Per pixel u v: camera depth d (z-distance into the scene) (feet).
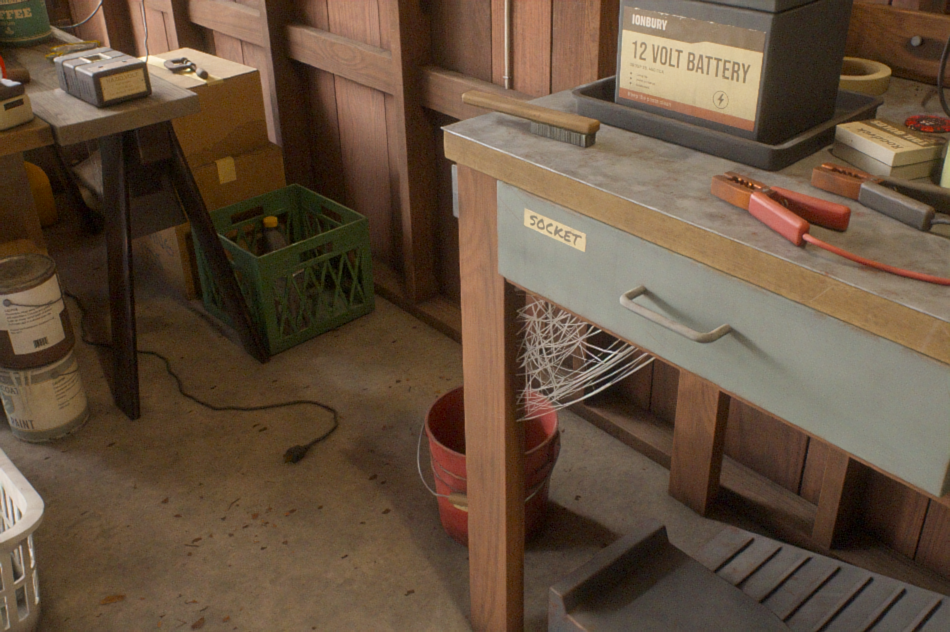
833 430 2.984
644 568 5.074
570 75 6.485
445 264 8.403
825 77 3.741
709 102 3.652
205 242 7.387
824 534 5.744
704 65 3.610
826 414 2.984
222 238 7.864
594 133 3.723
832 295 2.806
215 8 9.724
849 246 2.938
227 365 7.902
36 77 6.861
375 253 9.253
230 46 10.078
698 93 3.673
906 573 5.585
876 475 5.687
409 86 7.513
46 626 5.550
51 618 5.602
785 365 3.041
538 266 3.815
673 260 3.254
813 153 3.614
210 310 8.583
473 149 3.857
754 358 3.128
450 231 8.176
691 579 5.000
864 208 3.176
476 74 7.224
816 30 3.565
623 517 6.229
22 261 6.850
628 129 3.858
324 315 8.521
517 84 6.909
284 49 8.942
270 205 8.723
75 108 6.222
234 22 9.518
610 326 3.609
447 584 5.760
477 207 4.077
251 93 8.594
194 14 10.131
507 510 4.746
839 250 2.817
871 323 2.738
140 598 5.720
